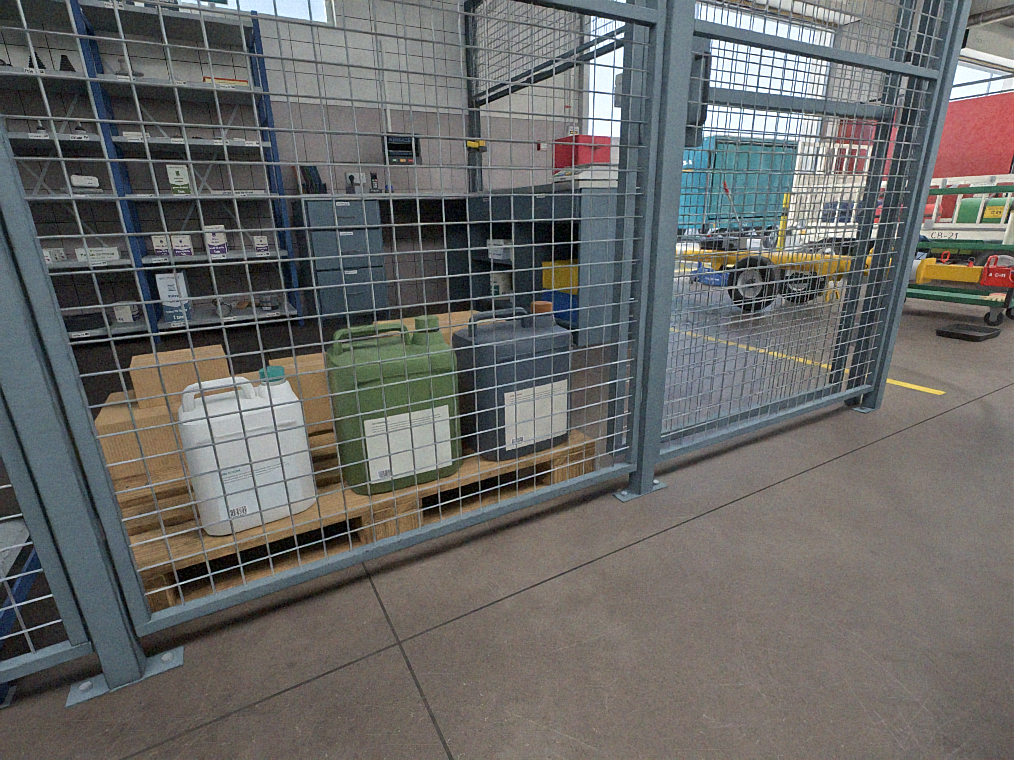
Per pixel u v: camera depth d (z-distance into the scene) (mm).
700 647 934
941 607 1012
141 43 692
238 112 3599
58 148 681
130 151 3370
